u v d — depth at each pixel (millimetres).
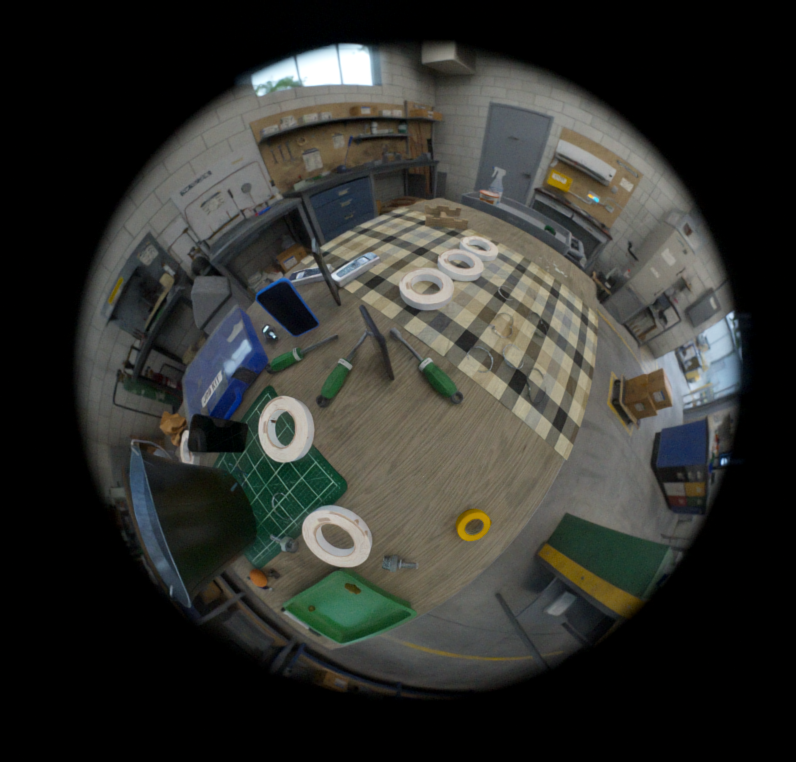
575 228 1331
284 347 367
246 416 302
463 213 617
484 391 320
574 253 531
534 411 299
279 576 158
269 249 1386
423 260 456
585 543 395
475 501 248
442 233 522
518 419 298
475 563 196
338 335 372
